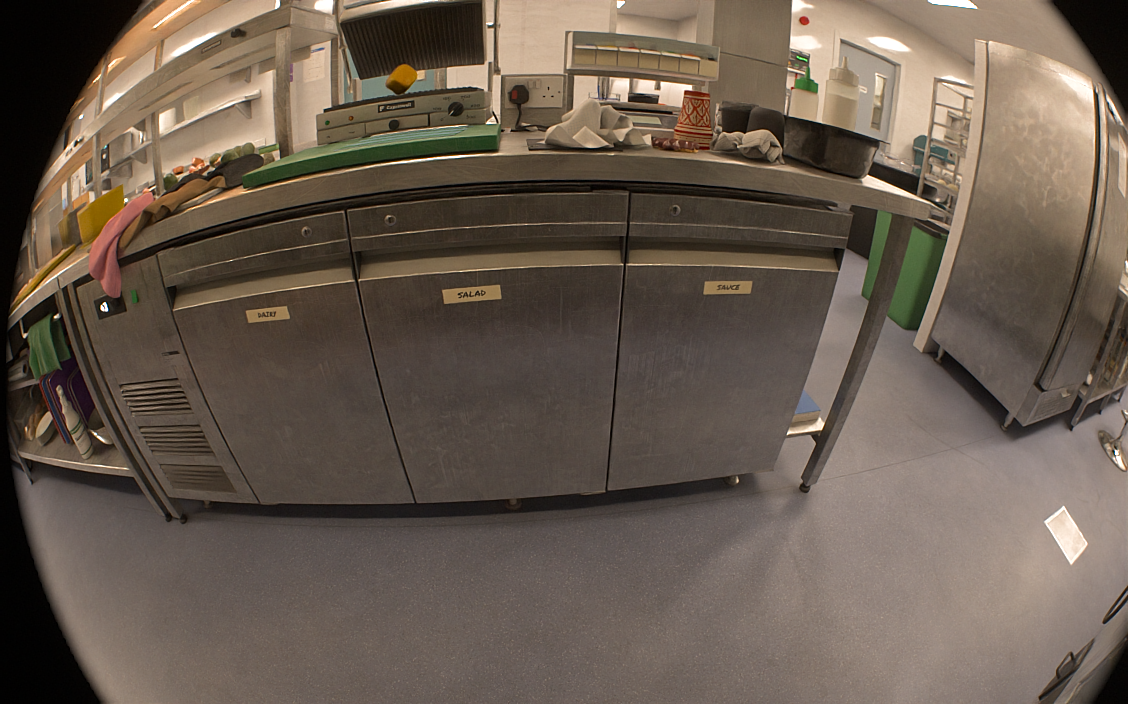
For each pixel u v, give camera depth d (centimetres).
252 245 61.2
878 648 83.7
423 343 79.1
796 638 89.3
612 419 98.2
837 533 114.9
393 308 74.1
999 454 140.0
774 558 109.1
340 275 69.6
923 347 205.0
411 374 82.3
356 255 67.9
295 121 281.5
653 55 98.7
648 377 92.0
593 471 105.1
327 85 274.7
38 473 76.7
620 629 93.1
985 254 153.1
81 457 76.6
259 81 228.1
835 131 70.6
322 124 78.2
